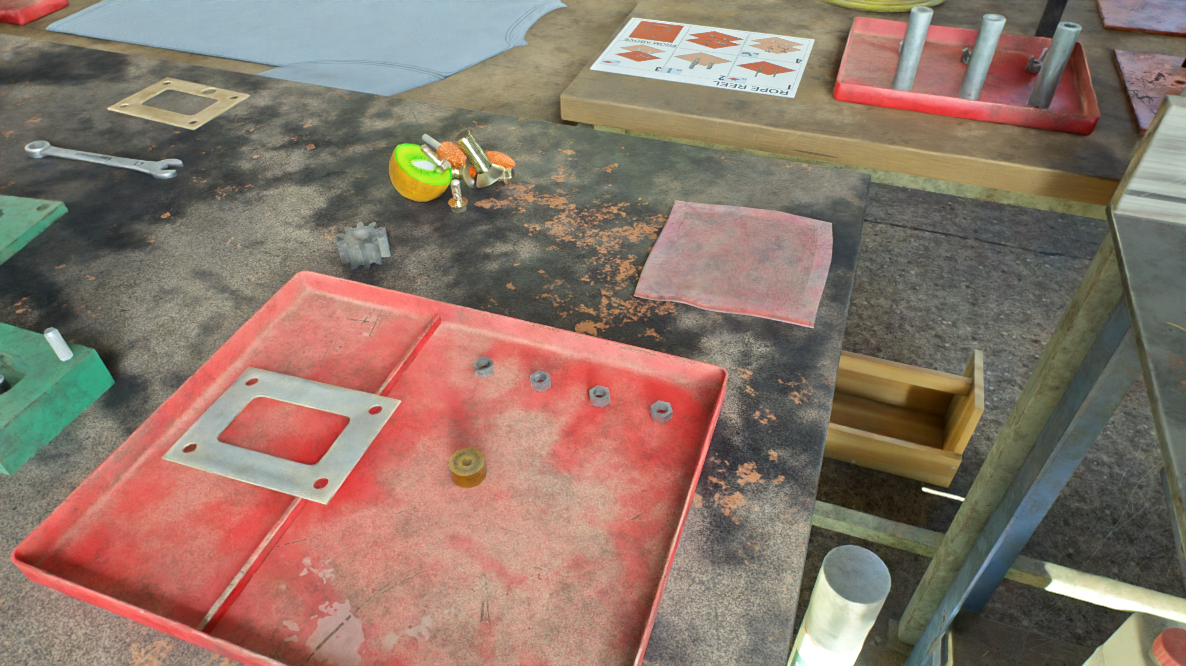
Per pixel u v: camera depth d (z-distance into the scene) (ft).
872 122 2.668
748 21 3.347
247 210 2.306
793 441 1.638
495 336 1.875
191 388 1.702
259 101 2.832
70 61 3.111
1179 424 1.619
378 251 2.072
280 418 1.692
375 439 1.646
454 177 2.370
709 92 2.849
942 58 3.031
